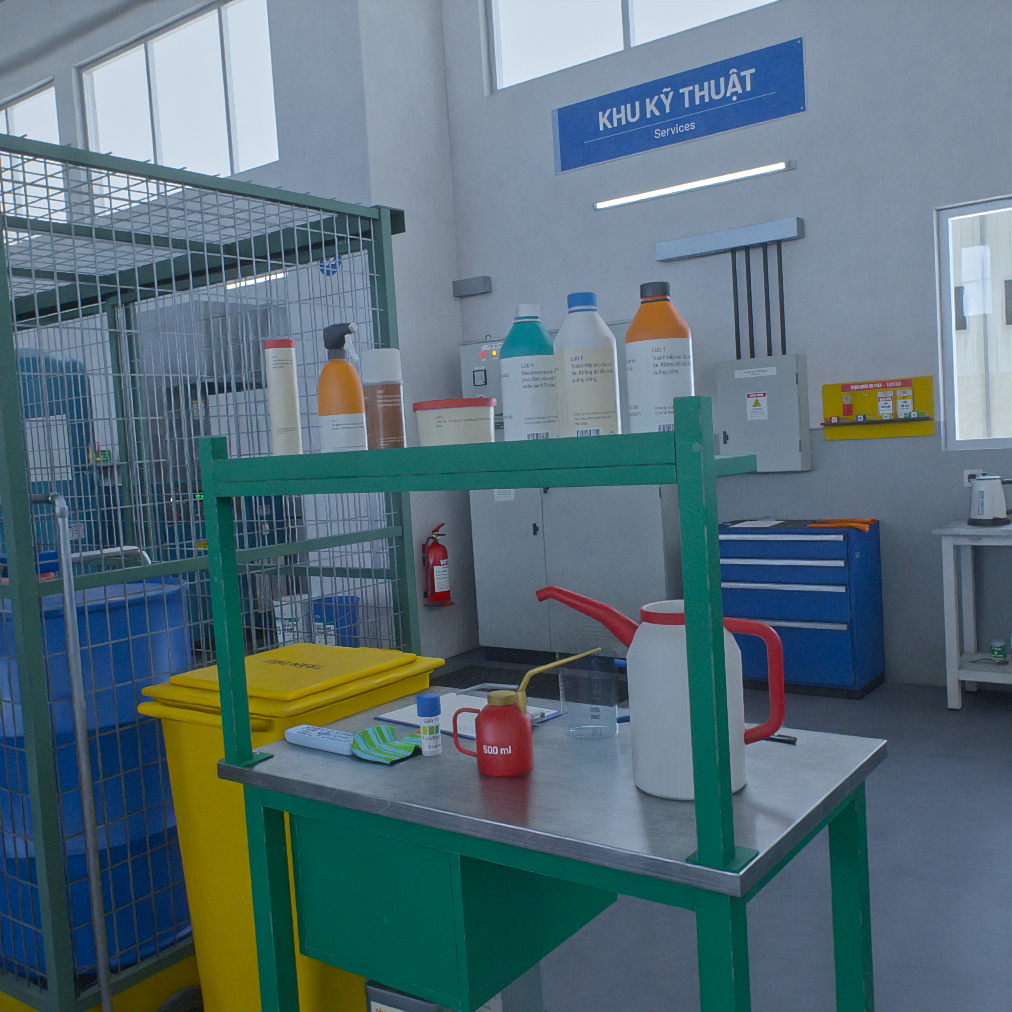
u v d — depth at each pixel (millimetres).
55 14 9360
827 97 5336
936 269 5116
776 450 5516
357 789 1647
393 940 1735
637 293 6094
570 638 6120
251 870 1861
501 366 1518
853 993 1717
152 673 2392
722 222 5739
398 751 1815
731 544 5375
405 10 6473
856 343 5361
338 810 1709
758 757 1676
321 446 1775
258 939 1867
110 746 2450
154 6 8513
